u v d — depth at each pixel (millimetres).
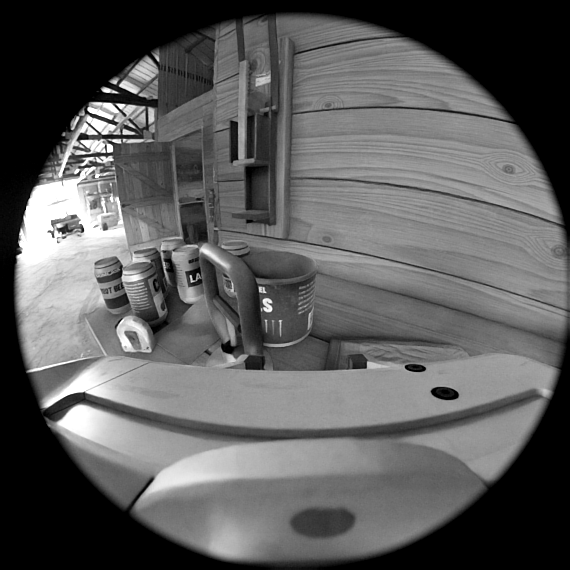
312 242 597
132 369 66
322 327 382
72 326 1503
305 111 441
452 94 270
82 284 2335
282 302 294
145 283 315
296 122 465
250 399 54
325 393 57
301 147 491
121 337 276
